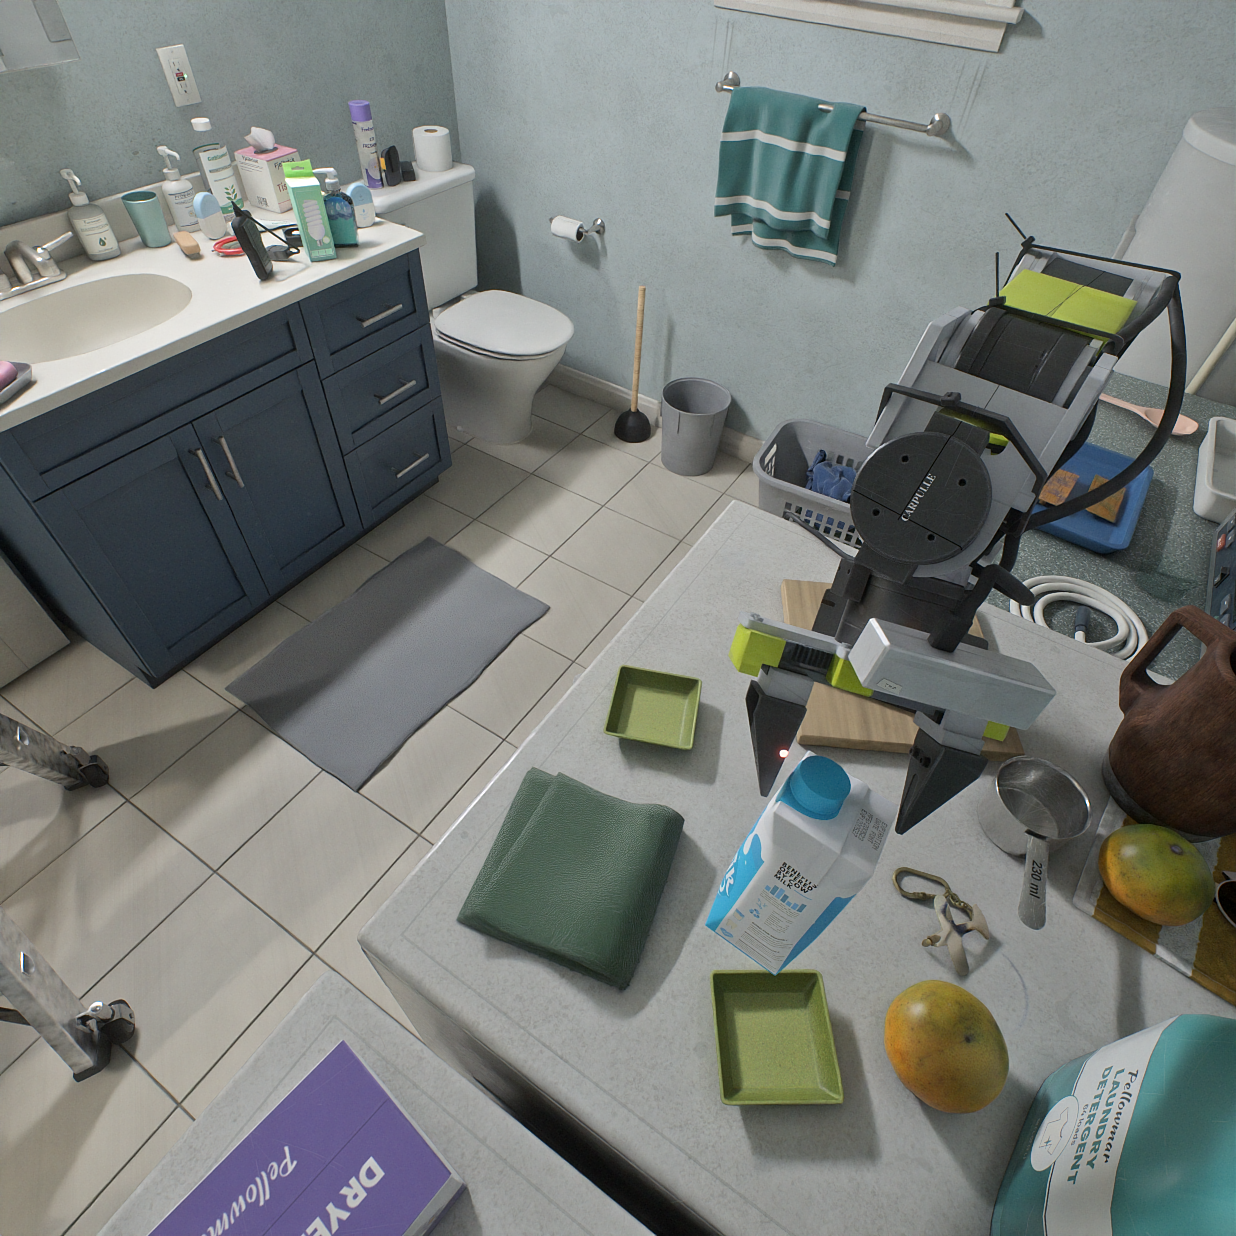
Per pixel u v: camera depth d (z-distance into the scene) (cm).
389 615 209.1
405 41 219.5
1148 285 43.0
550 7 209.3
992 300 37.0
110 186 171.3
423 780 174.9
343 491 205.0
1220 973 58.1
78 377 134.4
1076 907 61.6
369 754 177.5
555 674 198.3
